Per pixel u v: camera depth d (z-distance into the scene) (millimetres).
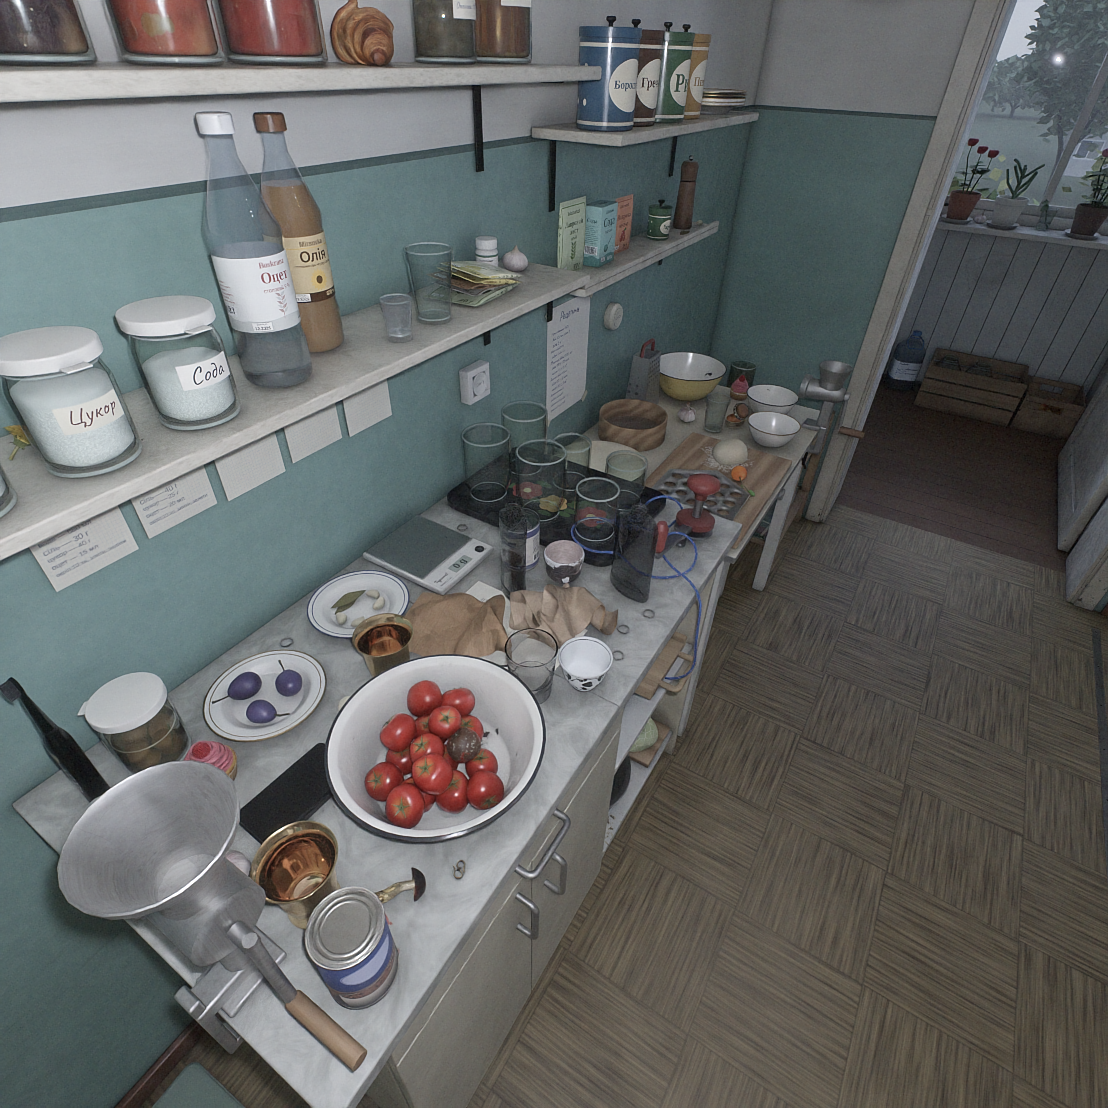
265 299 724
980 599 2480
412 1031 775
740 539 1483
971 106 1900
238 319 736
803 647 2256
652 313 2058
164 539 890
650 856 1657
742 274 2490
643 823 1728
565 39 1240
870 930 1530
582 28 1133
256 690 960
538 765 801
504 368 1453
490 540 1302
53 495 601
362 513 1218
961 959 1485
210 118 633
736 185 2299
